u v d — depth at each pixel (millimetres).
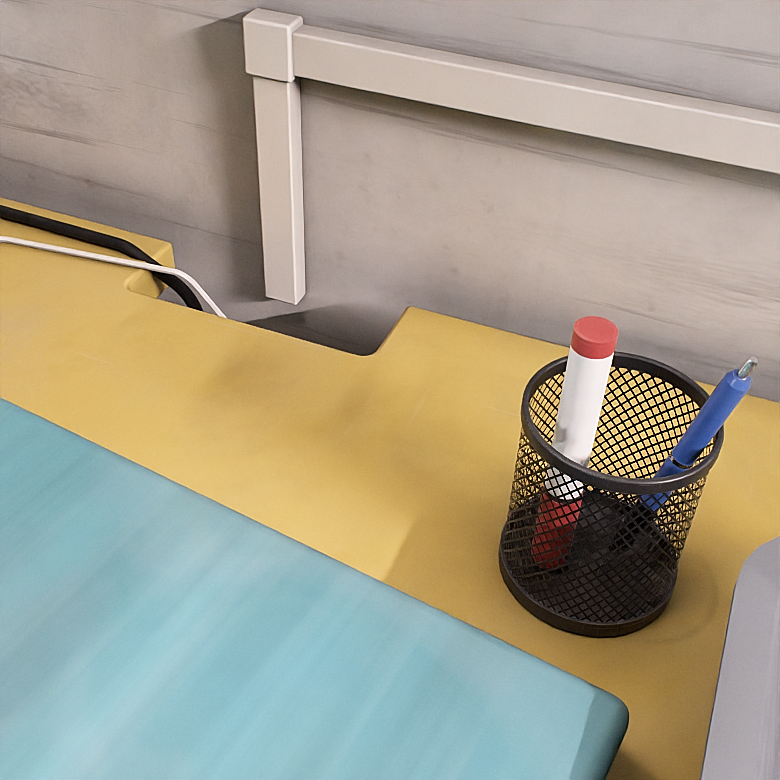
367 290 670
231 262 702
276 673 364
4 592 388
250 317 727
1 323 607
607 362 390
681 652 442
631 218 566
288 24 558
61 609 382
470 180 591
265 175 626
